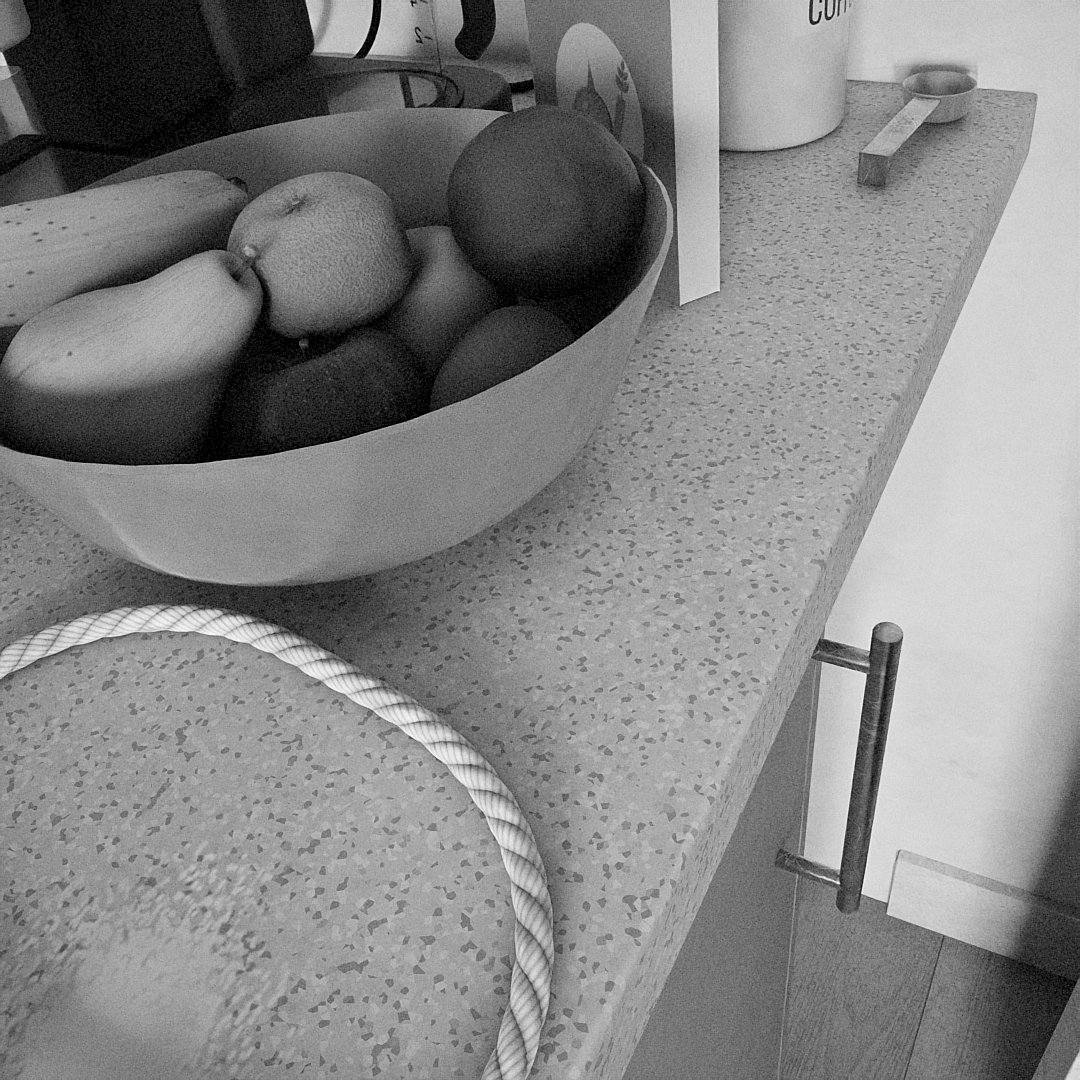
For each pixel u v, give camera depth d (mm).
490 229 349
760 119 601
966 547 879
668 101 436
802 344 457
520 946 256
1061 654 901
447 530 320
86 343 317
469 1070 243
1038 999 1131
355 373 331
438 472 292
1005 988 1144
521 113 355
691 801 291
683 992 426
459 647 345
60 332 319
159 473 268
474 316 378
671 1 408
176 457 339
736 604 346
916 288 483
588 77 484
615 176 347
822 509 376
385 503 294
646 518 382
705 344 466
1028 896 1102
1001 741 995
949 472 843
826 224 539
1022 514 835
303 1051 250
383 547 313
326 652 337
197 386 331
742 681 321
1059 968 1139
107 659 358
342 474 276
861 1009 1146
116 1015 261
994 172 565
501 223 346
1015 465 812
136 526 297
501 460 306
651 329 480
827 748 1116
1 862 300
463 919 272
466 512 317
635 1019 272
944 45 655
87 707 342
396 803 301
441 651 344
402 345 353
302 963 267
